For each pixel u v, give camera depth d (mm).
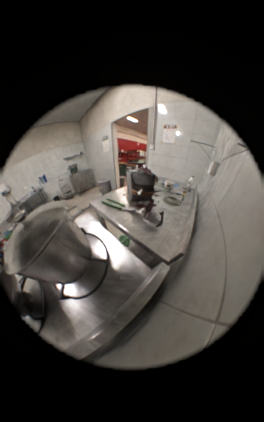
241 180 57
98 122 950
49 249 95
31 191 1363
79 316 148
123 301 208
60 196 2447
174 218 358
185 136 507
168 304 124
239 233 54
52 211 124
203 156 537
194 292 87
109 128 987
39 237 81
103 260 257
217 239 110
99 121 918
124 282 257
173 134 579
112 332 81
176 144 664
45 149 1017
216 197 184
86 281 245
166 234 291
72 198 2477
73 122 984
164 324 76
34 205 1668
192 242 256
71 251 153
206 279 82
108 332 80
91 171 2410
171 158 857
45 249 87
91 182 2694
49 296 165
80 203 2138
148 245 260
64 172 2058
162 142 757
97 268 287
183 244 172
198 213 367
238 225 60
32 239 73
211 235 142
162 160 970
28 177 1063
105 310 181
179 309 85
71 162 2027
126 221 341
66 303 169
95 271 278
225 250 75
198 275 110
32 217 97
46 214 112
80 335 96
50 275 102
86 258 218
